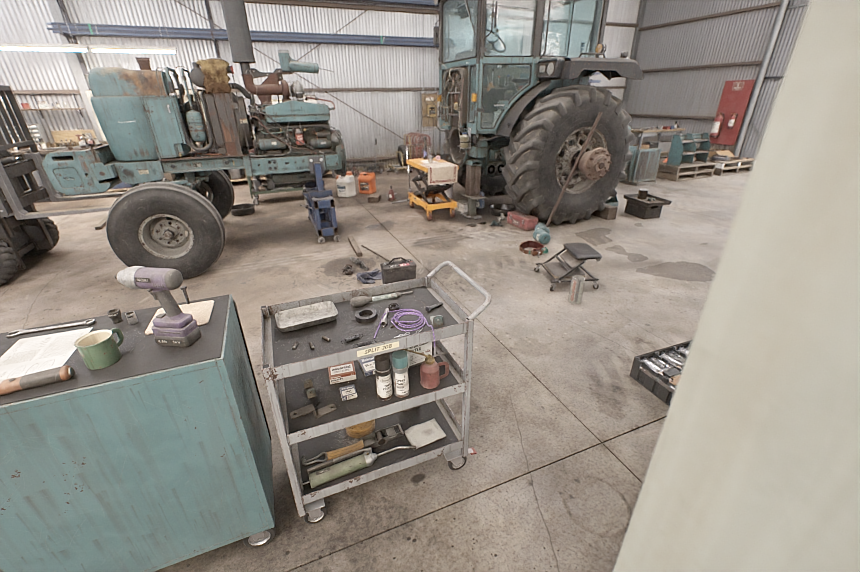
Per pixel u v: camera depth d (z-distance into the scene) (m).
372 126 9.594
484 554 1.552
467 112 5.226
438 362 1.817
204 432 1.228
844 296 0.291
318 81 8.767
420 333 1.425
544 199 5.067
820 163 0.291
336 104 9.090
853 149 0.273
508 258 4.386
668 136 11.080
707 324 0.393
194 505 1.326
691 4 9.899
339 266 4.247
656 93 11.186
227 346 1.250
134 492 1.220
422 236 5.126
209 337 1.249
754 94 8.883
